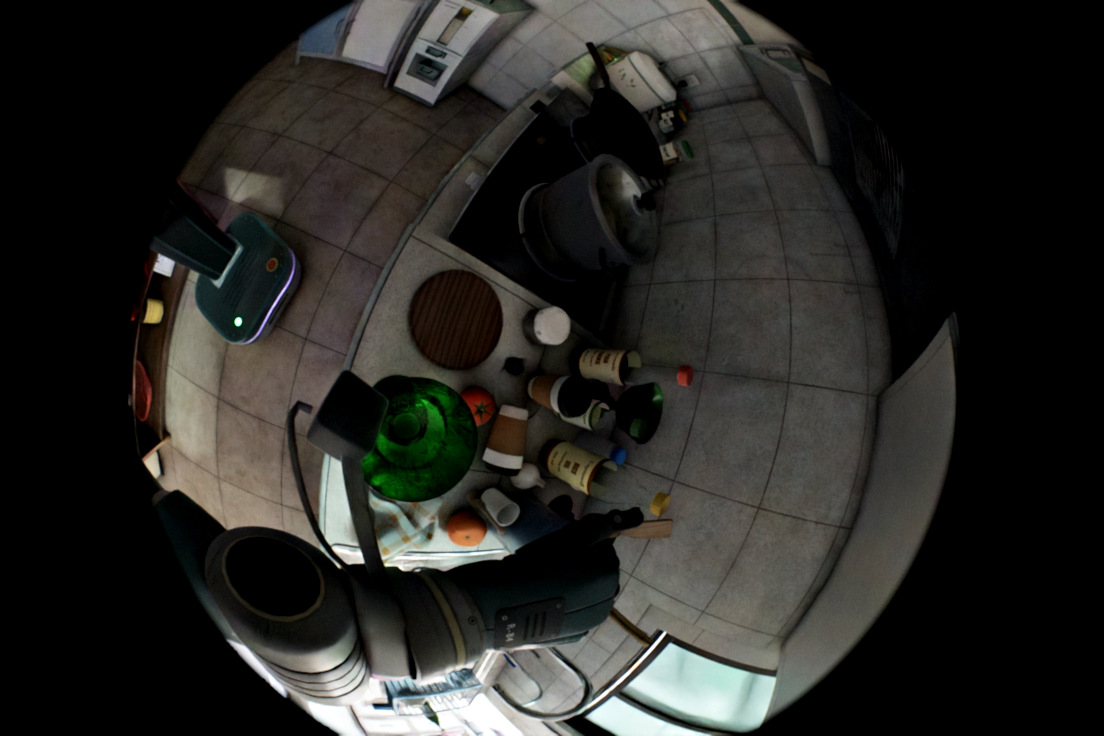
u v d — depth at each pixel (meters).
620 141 0.541
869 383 0.199
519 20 0.357
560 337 0.409
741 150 0.507
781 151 0.375
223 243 0.236
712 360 0.499
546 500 0.519
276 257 0.459
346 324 0.846
